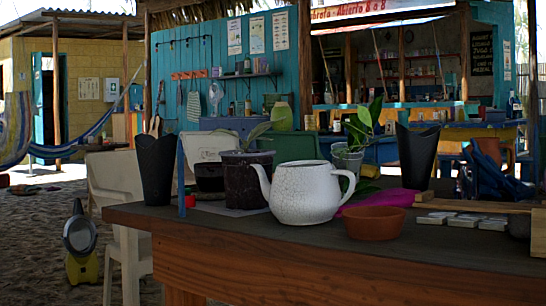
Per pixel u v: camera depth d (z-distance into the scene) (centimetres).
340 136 372.0
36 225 593.7
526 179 569.6
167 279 124.6
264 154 118.3
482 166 122.8
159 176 125.9
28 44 1319.7
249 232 98.6
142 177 128.1
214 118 870.4
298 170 101.1
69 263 379.8
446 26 1224.3
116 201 287.9
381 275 79.5
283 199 101.1
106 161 288.0
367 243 87.6
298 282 99.6
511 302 74.1
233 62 899.0
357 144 134.4
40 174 1097.0
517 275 66.4
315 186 100.3
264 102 784.0
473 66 1184.7
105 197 284.3
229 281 111.3
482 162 120.7
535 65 717.9
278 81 838.9
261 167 110.0
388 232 88.8
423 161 129.9
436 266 73.8
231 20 898.1
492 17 1038.5
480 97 1178.8
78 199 392.4
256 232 98.5
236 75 861.2
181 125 989.9
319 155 308.1
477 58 1177.6
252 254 96.3
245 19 878.0
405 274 76.9
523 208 75.7
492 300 76.0
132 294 239.9
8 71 1307.8
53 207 707.0
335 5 1059.8
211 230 102.8
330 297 95.1
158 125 1000.0
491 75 1159.9
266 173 120.0
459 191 107.6
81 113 1431.8
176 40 987.9
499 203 80.6
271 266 103.7
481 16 998.5
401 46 1030.6
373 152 354.7
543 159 228.9
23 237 535.1
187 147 371.1
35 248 488.8
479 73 1176.2
